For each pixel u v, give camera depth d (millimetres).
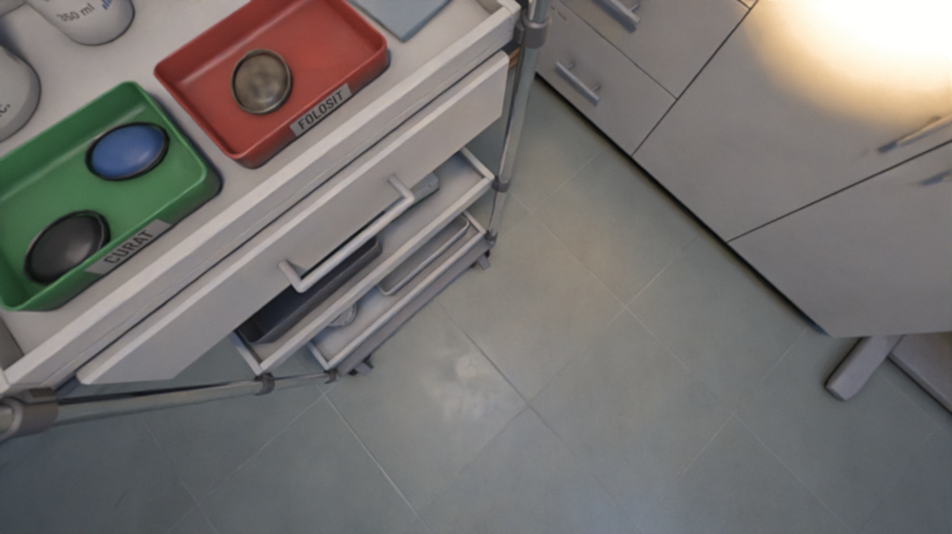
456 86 385
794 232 898
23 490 996
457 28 381
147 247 320
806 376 1095
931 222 674
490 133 1278
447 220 695
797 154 772
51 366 286
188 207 317
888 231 738
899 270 772
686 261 1176
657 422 1059
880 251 775
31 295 301
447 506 1000
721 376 1092
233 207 307
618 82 1000
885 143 648
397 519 991
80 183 331
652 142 1049
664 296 1148
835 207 785
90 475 1007
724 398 1077
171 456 1021
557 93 1321
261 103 345
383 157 368
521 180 1237
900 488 1026
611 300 1143
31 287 305
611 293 1148
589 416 1060
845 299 914
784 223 902
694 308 1140
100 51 368
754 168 866
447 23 382
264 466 1018
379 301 972
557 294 1145
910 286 776
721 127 861
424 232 671
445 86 372
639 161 1139
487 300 1137
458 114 408
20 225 320
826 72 645
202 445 1028
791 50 662
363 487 1008
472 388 1075
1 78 323
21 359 275
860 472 1034
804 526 1000
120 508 988
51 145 324
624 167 1254
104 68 364
